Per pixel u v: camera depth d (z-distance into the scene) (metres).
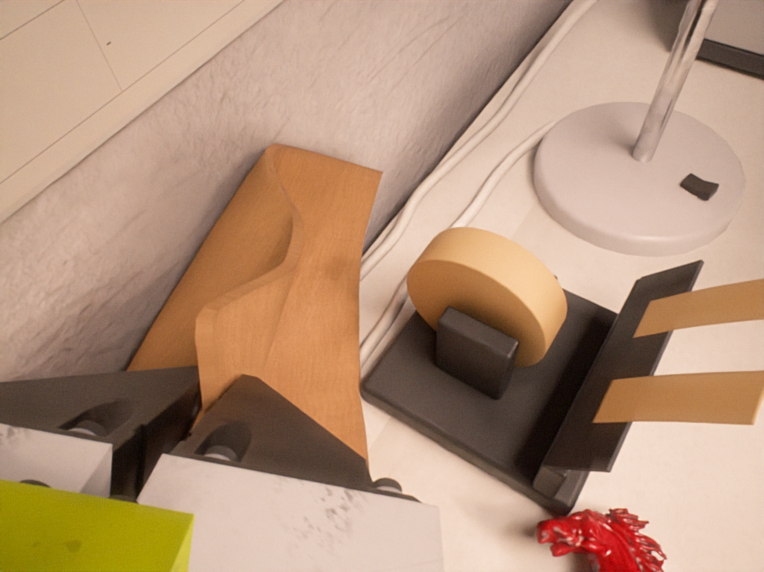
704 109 0.469
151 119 0.233
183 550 0.063
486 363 0.296
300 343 0.358
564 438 0.267
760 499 0.303
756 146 0.443
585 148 0.424
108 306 0.256
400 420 0.339
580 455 0.251
